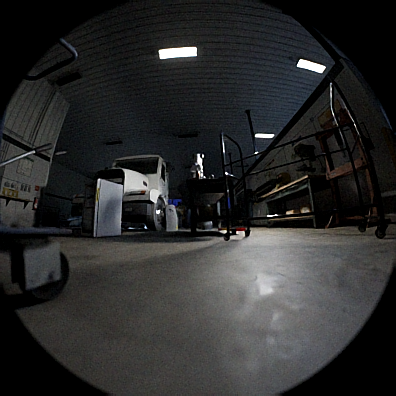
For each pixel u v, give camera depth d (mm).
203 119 6862
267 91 4914
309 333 134
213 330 180
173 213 4356
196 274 448
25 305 158
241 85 4784
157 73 4221
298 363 94
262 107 5842
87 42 2585
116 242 1318
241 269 472
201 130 7767
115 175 3430
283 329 158
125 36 2753
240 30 2723
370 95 1086
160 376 100
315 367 80
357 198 1590
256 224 4708
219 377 98
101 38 2607
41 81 3064
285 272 390
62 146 7768
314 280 294
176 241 1437
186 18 2460
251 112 6264
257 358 117
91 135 7281
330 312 161
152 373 103
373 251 366
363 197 1481
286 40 2763
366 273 237
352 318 126
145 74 4203
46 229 202
